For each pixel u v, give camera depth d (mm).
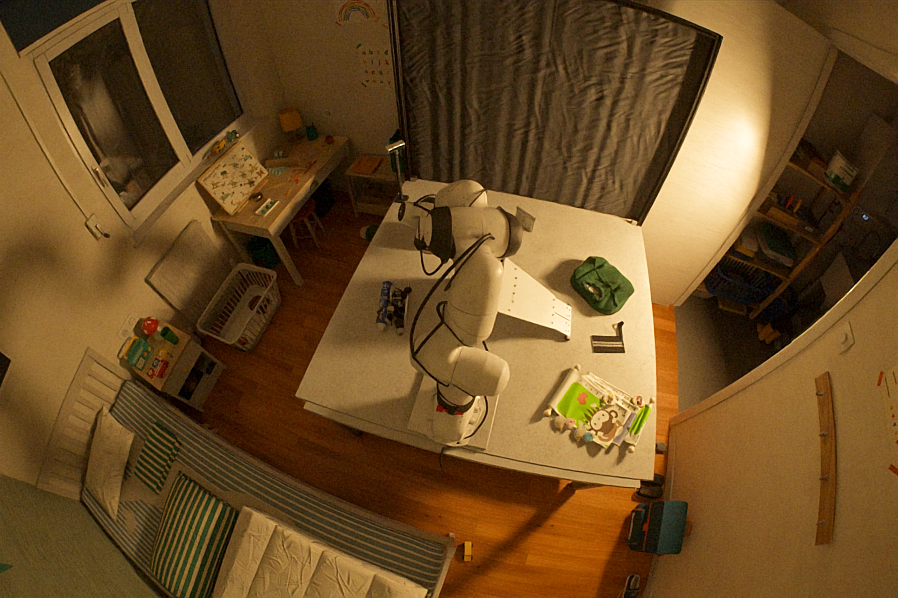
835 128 961
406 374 1177
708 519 1038
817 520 442
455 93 1343
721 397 1301
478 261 654
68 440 968
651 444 995
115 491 1010
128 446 1141
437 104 1410
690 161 1324
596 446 1010
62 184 849
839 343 617
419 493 1585
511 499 1556
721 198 1392
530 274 1422
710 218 1513
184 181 1694
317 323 2174
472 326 699
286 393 1893
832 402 588
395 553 1063
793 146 992
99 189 1140
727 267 2165
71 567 452
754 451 940
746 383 1136
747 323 2093
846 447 455
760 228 1730
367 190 2726
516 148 1502
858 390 478
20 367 701
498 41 1104
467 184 739
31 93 480
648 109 1137
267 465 1364
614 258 1472
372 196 2671
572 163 1474
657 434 1697
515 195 1720
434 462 1680
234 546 958
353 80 2020
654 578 1165
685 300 2233
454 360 781
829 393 611
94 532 818
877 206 889
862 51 318
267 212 1891
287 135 2435
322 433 1762
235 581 845
